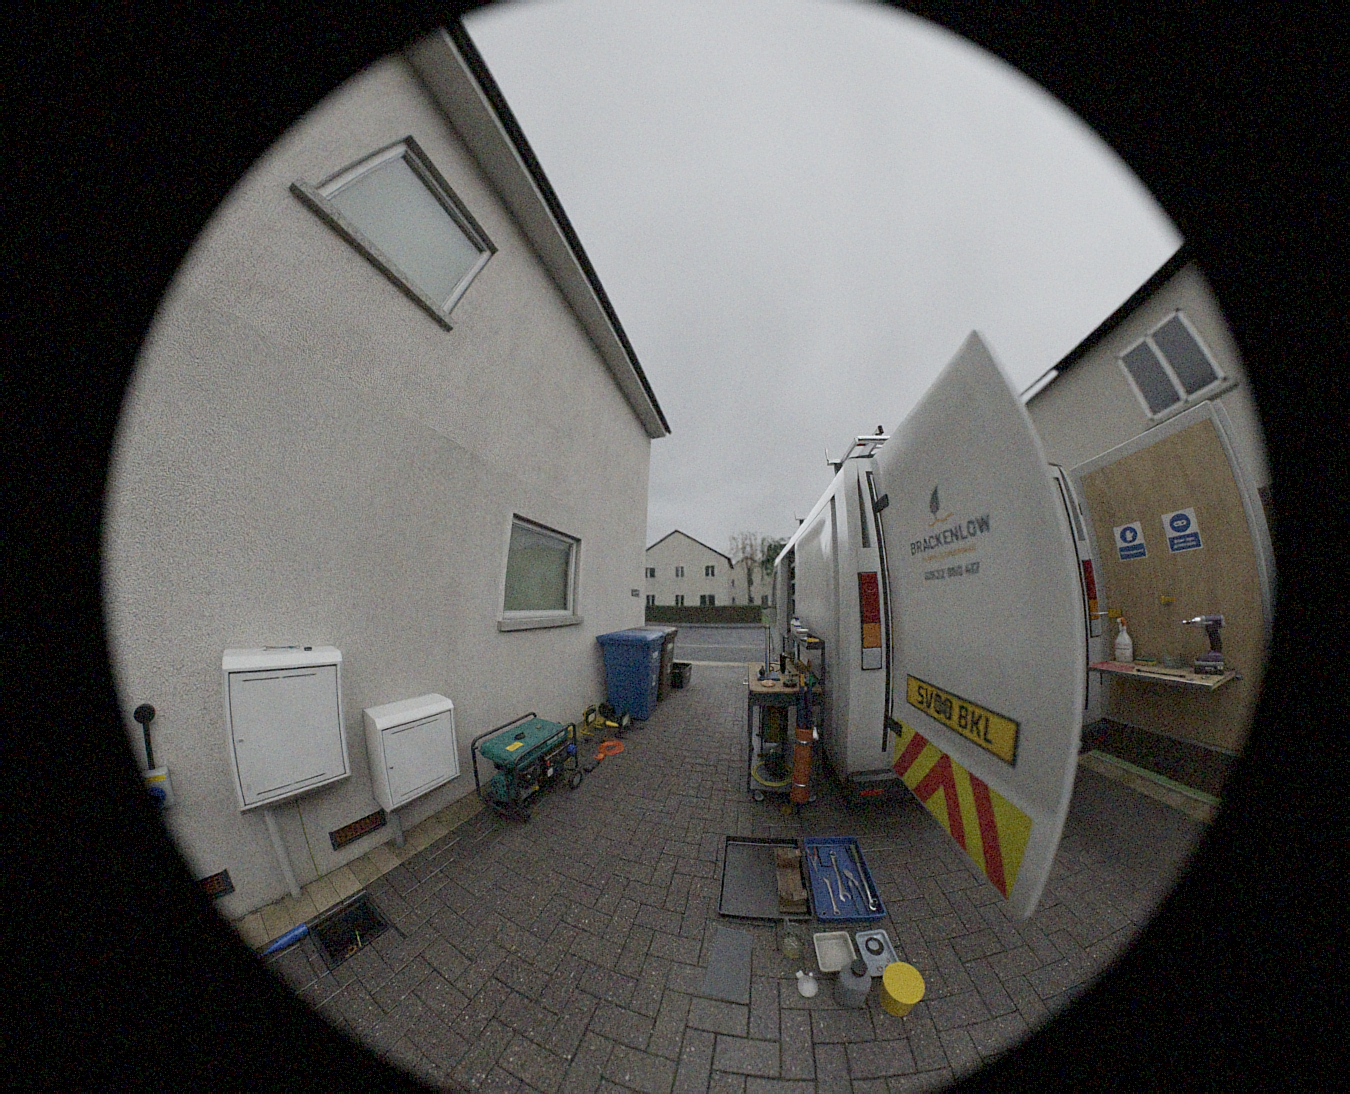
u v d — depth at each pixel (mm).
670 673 3583
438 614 1236
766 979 375
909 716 830
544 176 1048
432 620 1194
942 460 665
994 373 393
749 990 346
